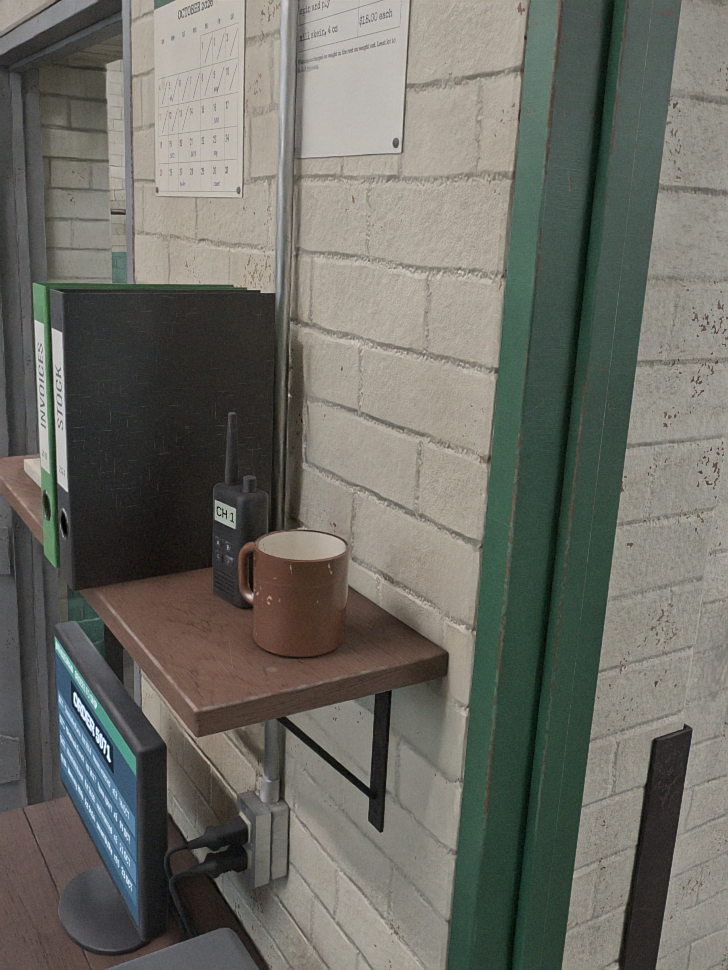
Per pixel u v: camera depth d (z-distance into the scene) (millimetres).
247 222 1127
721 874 1517
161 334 934
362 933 1055
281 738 1189
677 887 1460
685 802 1413
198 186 1237
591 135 707
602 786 971
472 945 873
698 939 1530
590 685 865
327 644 832
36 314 964
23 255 2392
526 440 750
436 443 843
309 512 1064
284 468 1081
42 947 1303
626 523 893
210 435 991
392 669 826
